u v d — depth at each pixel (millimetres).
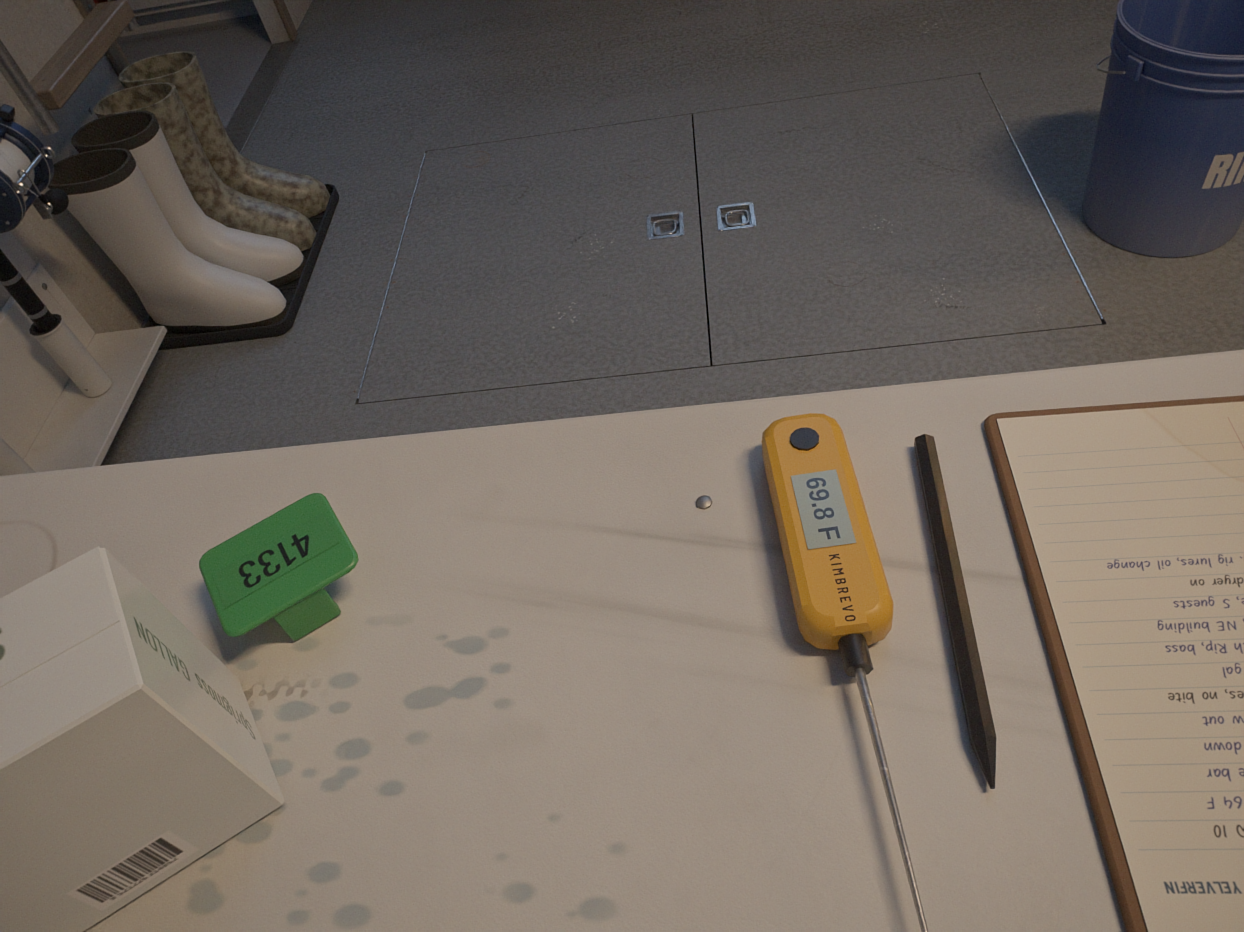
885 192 1821
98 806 278
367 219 2057
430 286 1857
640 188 1965
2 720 258
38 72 1555
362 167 2210
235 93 2592
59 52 1599
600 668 346
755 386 1534
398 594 383
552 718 336
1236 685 300
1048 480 363
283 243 1906
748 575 362
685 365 1593
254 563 374
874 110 2018
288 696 360
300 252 1931
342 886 308
